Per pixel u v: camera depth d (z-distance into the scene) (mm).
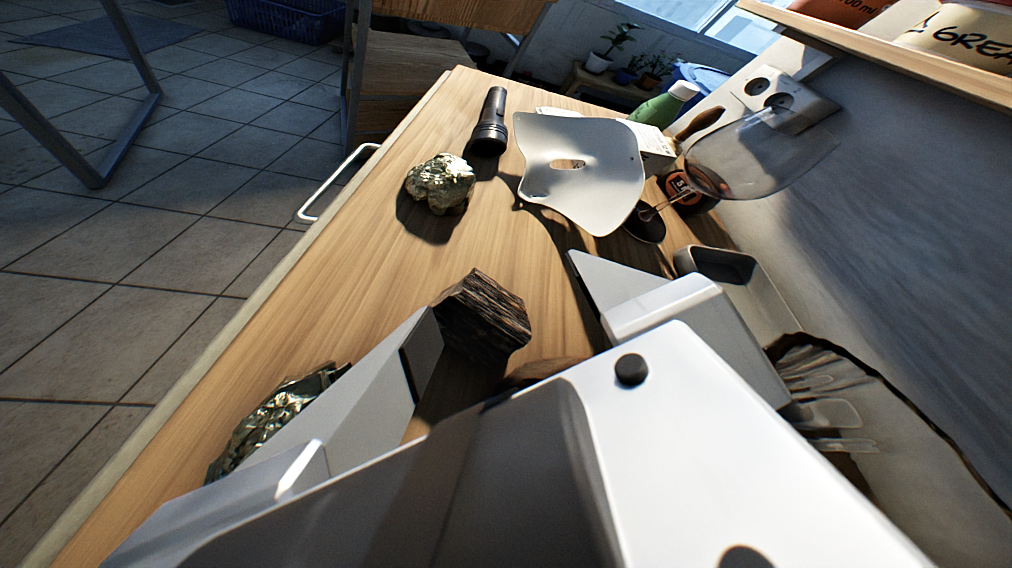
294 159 1054
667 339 57
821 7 328
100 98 994
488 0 786
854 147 323
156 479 126
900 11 344
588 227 271
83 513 119
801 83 394
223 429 141
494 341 180
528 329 187
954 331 218
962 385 205
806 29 292
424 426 164
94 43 1166
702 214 413
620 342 65
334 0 1744
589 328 236
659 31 1844
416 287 218
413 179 270
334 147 1154
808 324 290
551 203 310
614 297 87
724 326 68
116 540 113
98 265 672
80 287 636
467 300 187
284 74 1396
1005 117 242
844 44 253
